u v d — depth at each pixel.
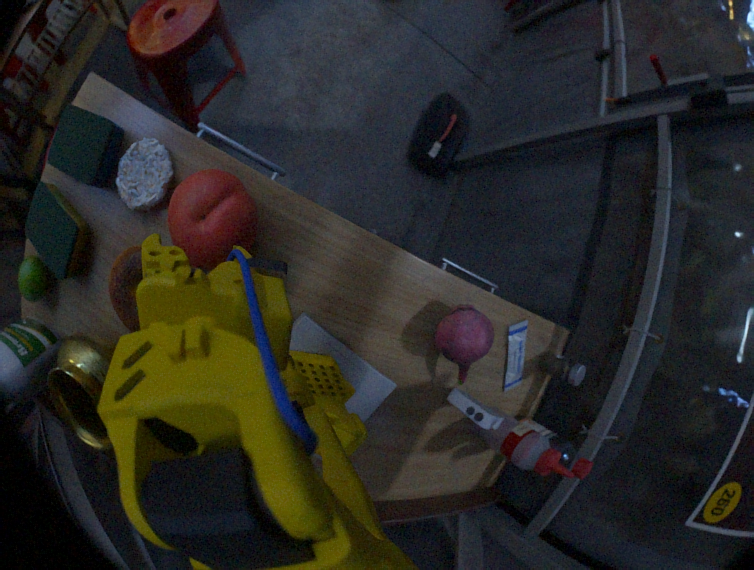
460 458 0.391
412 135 1.234
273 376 0.054
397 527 1.281
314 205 0.279
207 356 0.059
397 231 1.268
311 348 0.264
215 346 0.063
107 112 0.148
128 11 0.502
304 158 1.054
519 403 0.456
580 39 1.063
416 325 0.342
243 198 0.193
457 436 0.384
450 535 1.548
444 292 0.361
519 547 0.302
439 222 1.377
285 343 0.101
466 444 0.395
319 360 0.252
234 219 0.181
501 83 1.514
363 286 0.307
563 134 0.829
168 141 0.196
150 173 0.181
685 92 0.502
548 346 0.487
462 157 1.306
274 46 0.946
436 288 0.355
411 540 1.343
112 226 0.164
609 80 0.819
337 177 1.126
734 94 0.336
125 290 0.155
